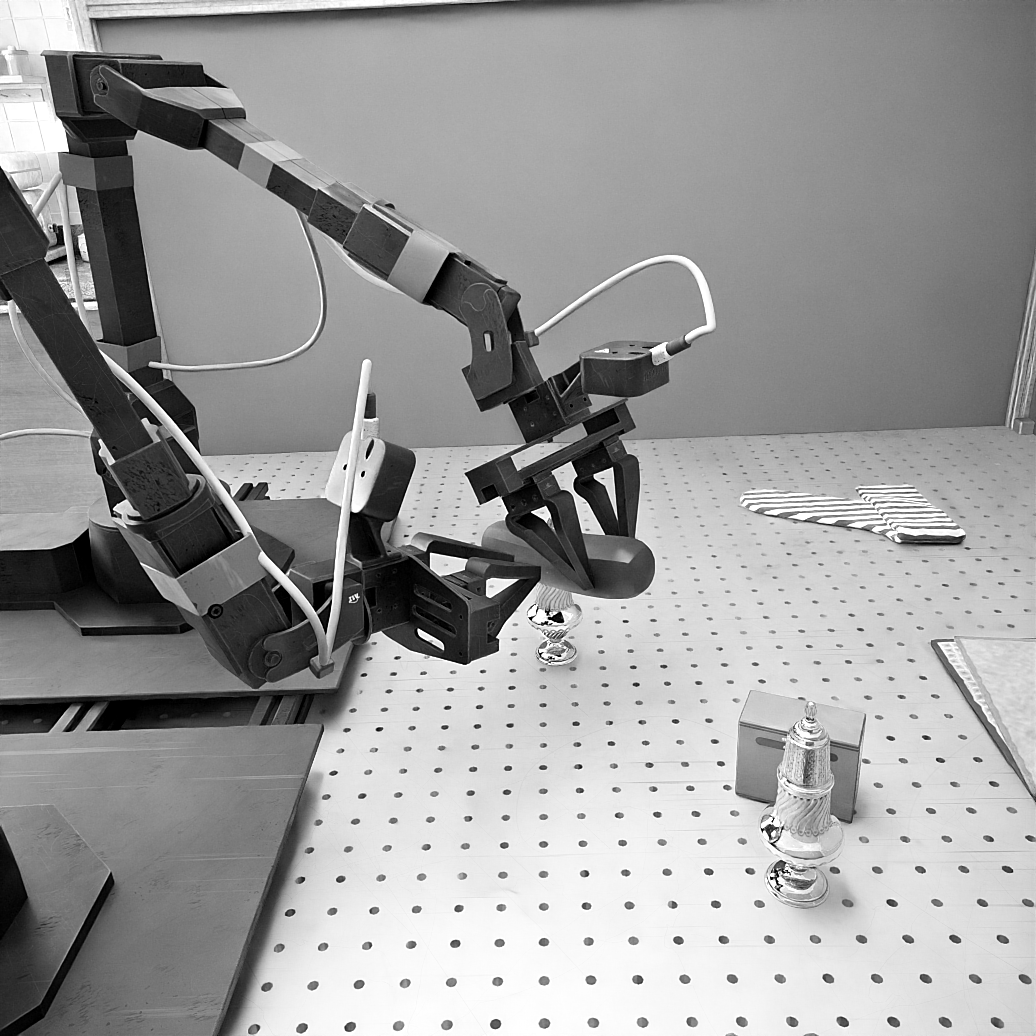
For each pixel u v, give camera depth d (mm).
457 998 508
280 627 536
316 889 583
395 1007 505
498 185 1175
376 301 1236
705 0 1091
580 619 786
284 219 1197
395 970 526
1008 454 1189
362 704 759
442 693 767
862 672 768
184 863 559
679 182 1170
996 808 621
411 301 1235
